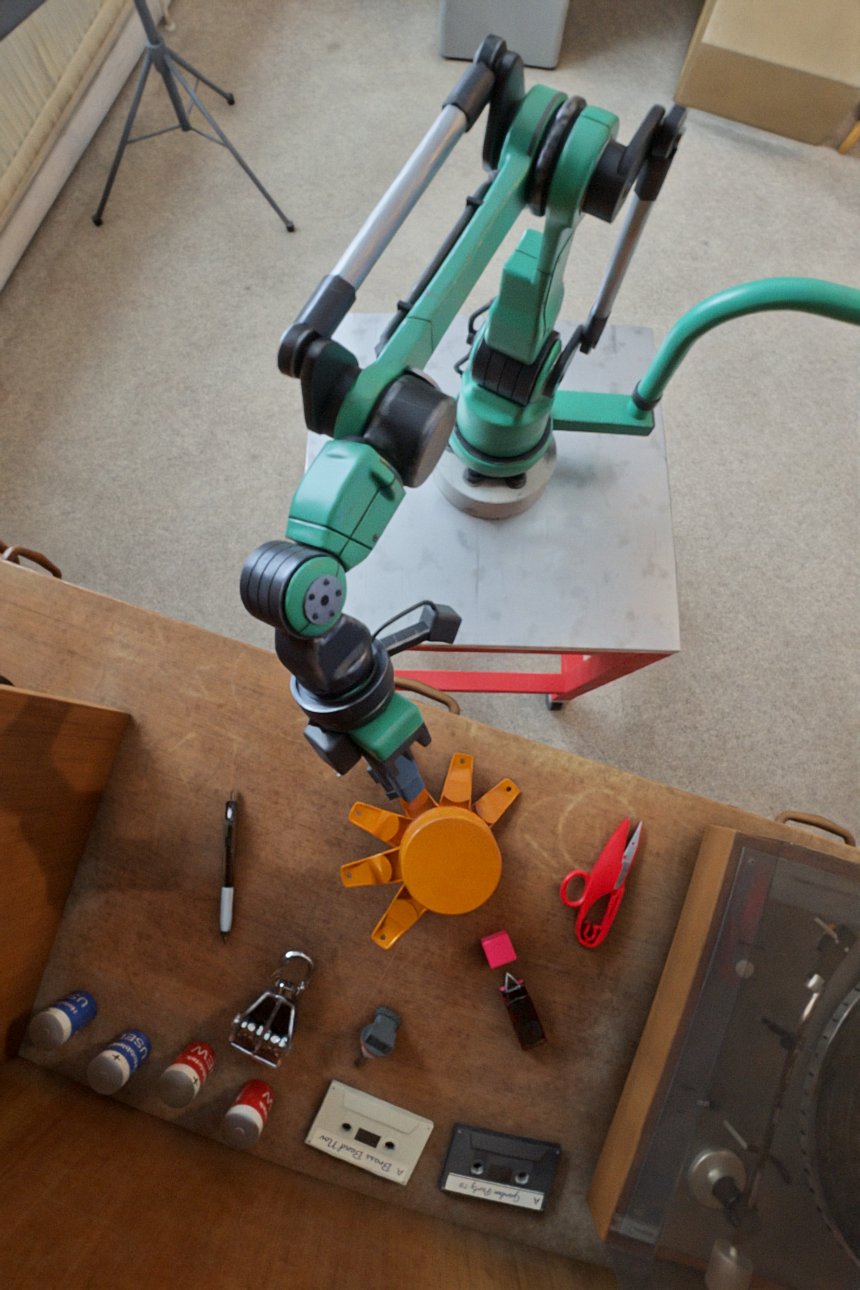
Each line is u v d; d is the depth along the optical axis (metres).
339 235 1.478
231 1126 0.445
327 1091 0.501
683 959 0.475
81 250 1.477
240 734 0.550
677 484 1.374
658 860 0.535
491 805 0.536
